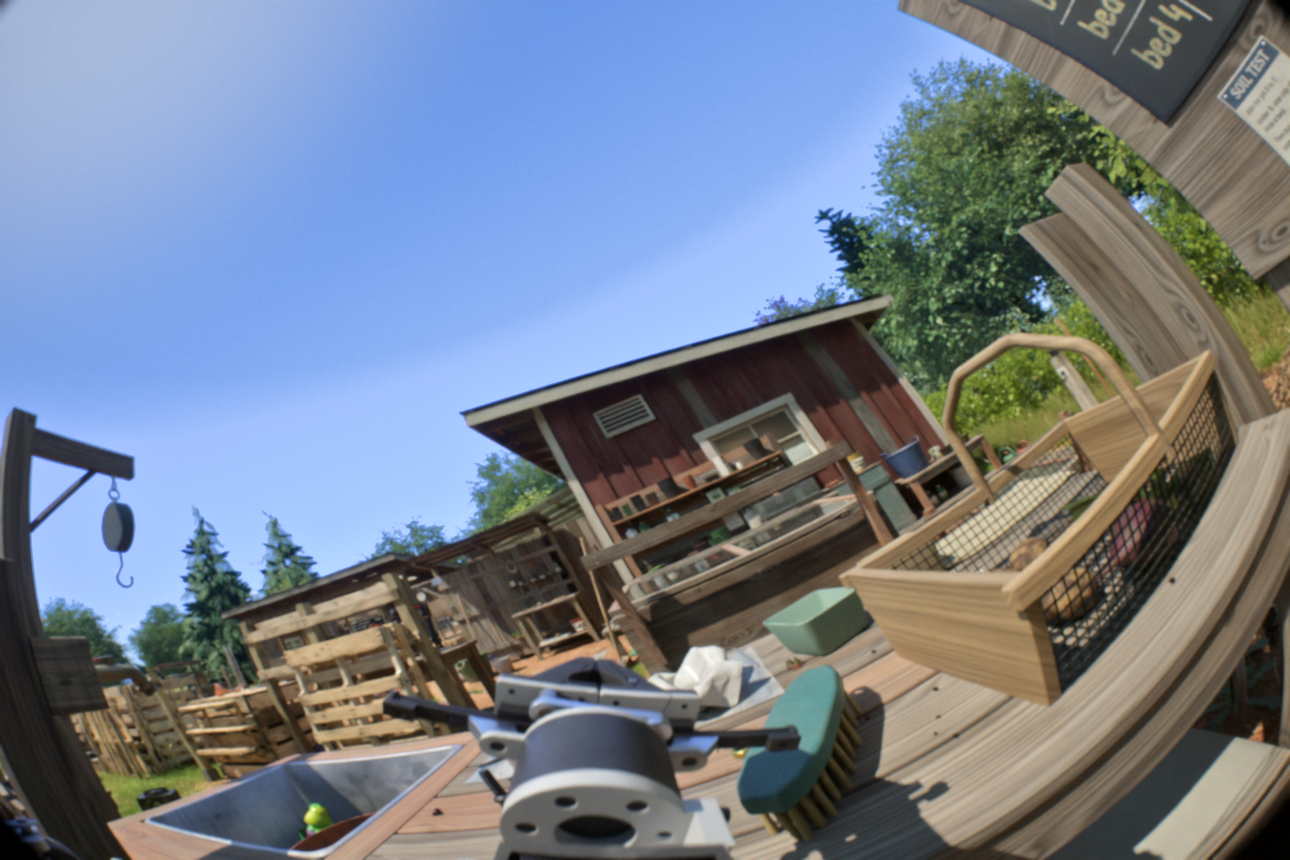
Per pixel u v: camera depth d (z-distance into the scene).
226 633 20.636
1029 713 0.174
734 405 4.506
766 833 0.181
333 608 2.776
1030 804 0.101
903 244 9.181
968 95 10.285
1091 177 0.439
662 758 0.115
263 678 2.442
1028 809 0.099
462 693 2.597
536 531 7.069
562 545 6.943
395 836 0.253
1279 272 0.202
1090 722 0.126
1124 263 0.451
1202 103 0.177
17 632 0.137
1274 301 1.223
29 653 0.138
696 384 4.617
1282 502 0.130
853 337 4.707
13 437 0.464
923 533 0.444
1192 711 0.095
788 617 0.594
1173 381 0.295
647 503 4.156
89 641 10.917
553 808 0.085
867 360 4.596
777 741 0.147
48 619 9.603
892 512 3.628
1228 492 0.190
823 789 0.212
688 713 0.162
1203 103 0.176
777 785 0.179
